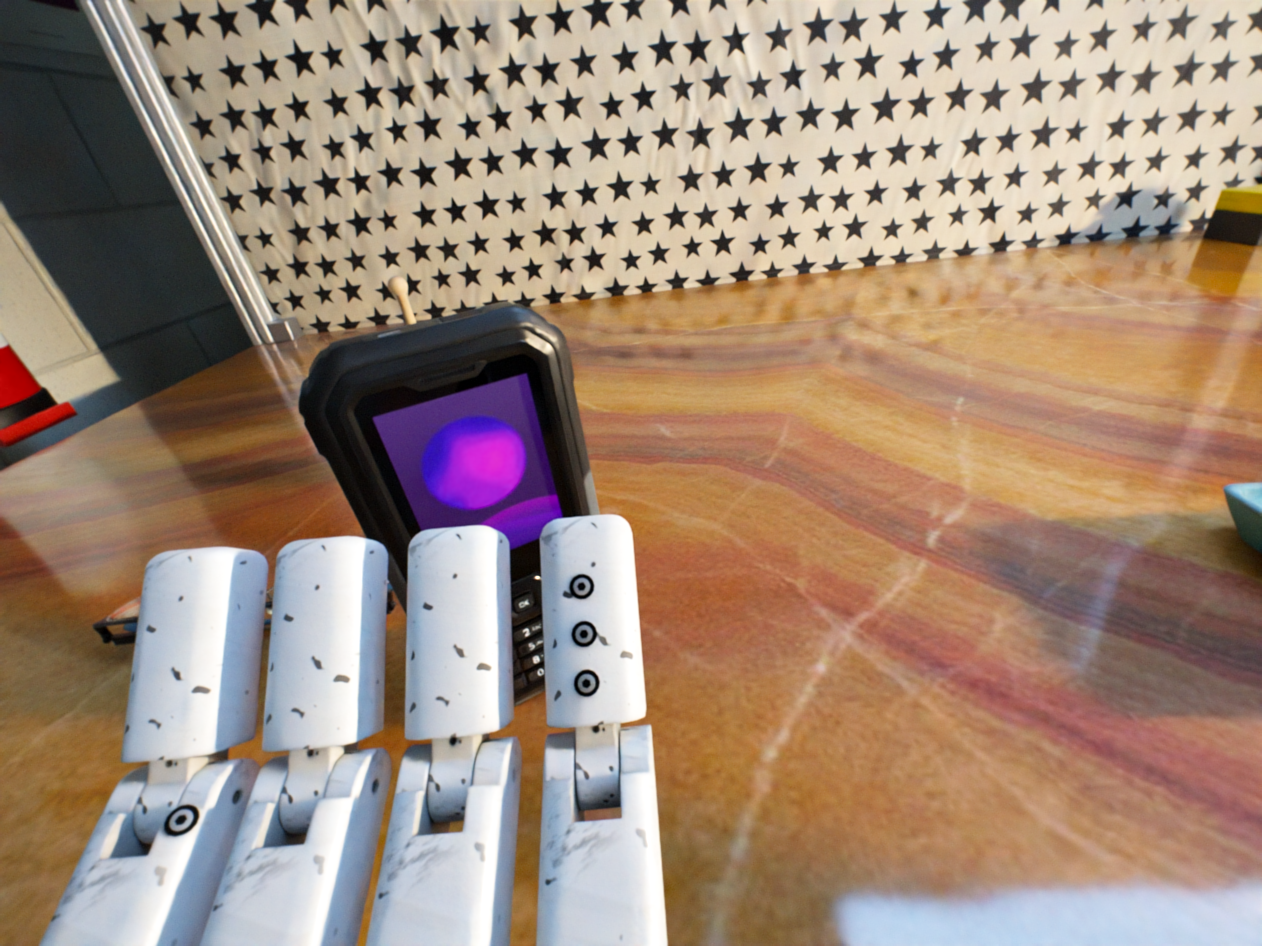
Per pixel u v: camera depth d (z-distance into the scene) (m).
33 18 0.794
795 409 0.352
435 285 0.704
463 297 0.712
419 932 0.058
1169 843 0.125
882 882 0.126
